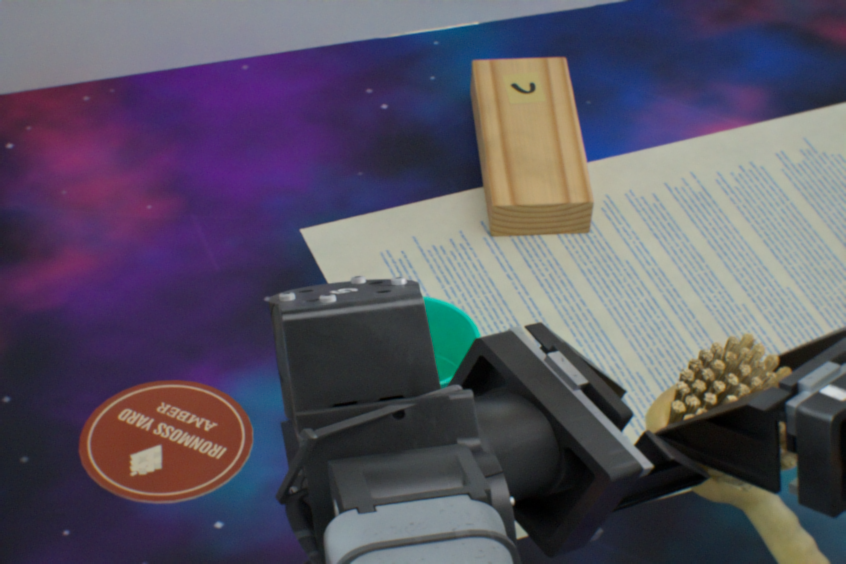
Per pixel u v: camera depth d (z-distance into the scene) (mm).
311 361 656
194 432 1004
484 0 1244
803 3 1280
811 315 1068
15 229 1120
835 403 753
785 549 894
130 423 1009
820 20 1266
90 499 974
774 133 1182
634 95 1210
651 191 1143
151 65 1220
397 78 1222
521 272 1093
